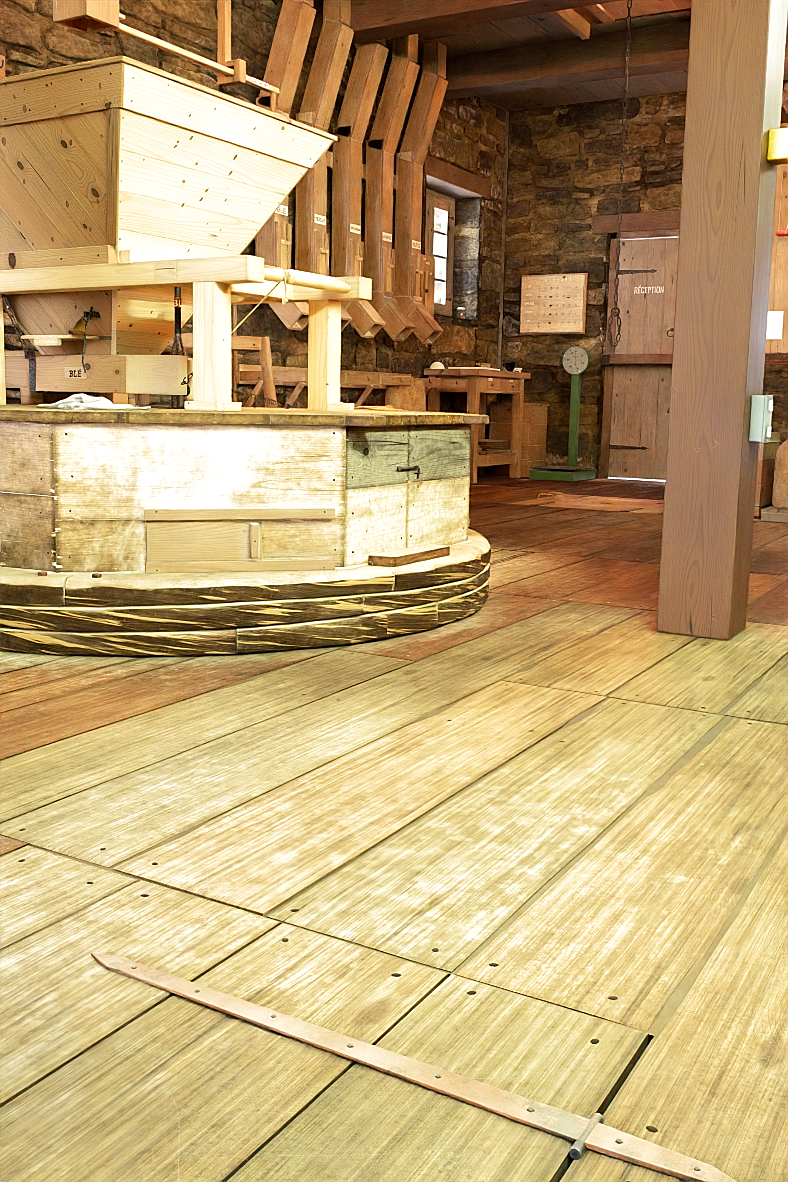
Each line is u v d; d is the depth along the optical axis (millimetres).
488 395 10134
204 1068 1103
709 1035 1178
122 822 1736
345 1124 1020
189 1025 1179
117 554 2896
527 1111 1035
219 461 2923
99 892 1493
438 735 2218
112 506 2874
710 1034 1180
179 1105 1043
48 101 3257
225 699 2456
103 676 2632
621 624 3379
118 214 3402
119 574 2881
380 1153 981
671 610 3231
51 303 3769
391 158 7973
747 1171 968
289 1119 1028
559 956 1343
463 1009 1218
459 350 9575
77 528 2861
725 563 3135
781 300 6129
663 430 9580
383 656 2902
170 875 1545
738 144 2973
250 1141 994
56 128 3315
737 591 3192
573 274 9782
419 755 2089
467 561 3380
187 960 1313
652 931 1411
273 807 1811
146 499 2892
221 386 3311
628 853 1657
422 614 3189
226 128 3520
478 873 1576
